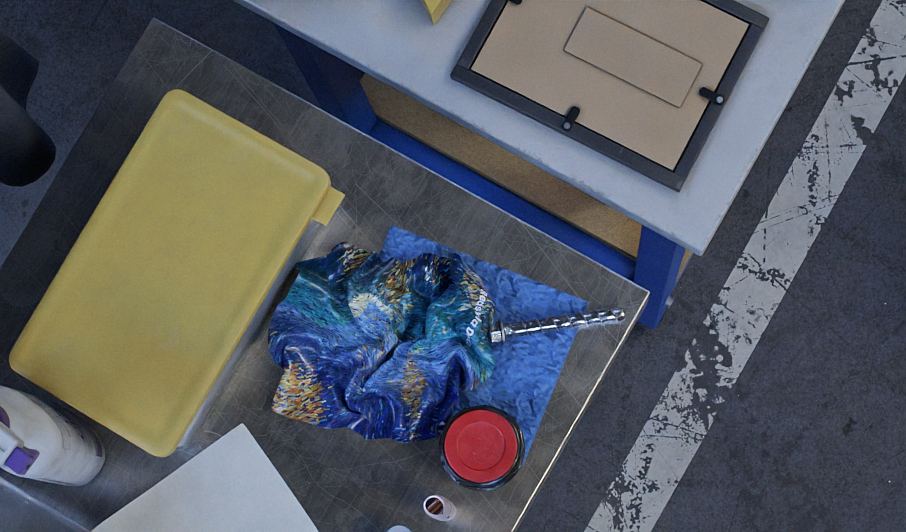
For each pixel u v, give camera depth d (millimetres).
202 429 1603
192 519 1590
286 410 1596
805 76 2535
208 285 1518
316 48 1934
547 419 1586
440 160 2342
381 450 1591
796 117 2527
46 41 2612
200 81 1651
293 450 1595
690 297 2498
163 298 1518
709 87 1663
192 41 1658
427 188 1623
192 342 1511
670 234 1657
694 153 1653
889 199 2502
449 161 2341
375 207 1624
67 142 2587
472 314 1572
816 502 2446
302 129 1638
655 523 2455
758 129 1664
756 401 2471
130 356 1513
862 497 2443
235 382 1608
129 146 1646
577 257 1606
